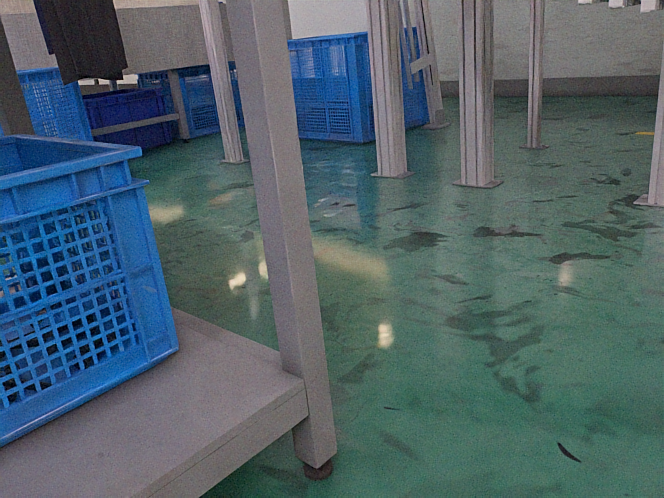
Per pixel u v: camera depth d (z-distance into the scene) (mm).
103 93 3500
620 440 769
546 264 1311
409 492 721
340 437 829
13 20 2618
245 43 569
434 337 1061
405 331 1092
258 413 642
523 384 903
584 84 3531
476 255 1400
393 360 1003
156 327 737
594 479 711
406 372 965
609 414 819
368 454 791
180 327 848
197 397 677
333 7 4644
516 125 2895
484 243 1467
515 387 898
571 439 780
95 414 666
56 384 652
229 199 2122
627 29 3290
